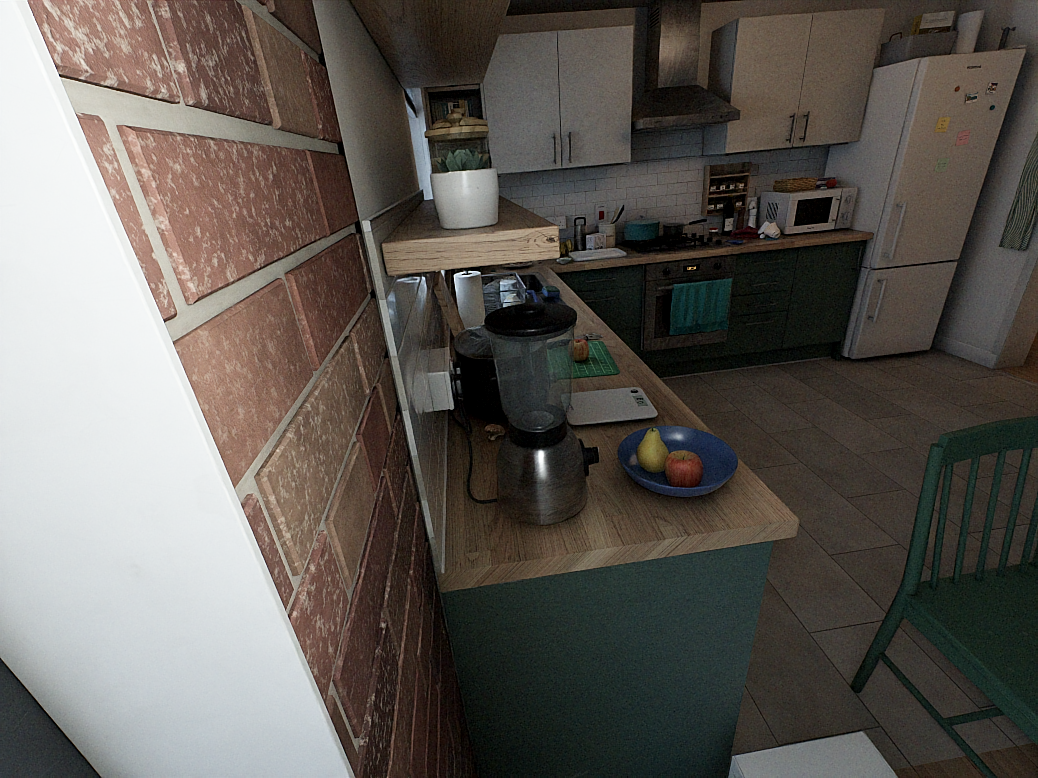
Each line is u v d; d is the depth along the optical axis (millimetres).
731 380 3386
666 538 799
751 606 899
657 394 1278
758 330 3354
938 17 3002
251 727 258
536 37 2683
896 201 2977
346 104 539
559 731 994
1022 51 2697
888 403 2926
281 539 252
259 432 236
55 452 179
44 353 163
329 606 298
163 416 178
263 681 244
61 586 204
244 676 241
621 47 2754
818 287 3270
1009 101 2947
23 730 223
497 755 1003
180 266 191
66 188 144
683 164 3360
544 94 2806
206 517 199
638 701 984
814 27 2832
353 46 631
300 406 304
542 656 886
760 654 1554
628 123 2926
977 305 3277
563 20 2929
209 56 235
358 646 346
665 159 3332
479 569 775
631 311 3176
